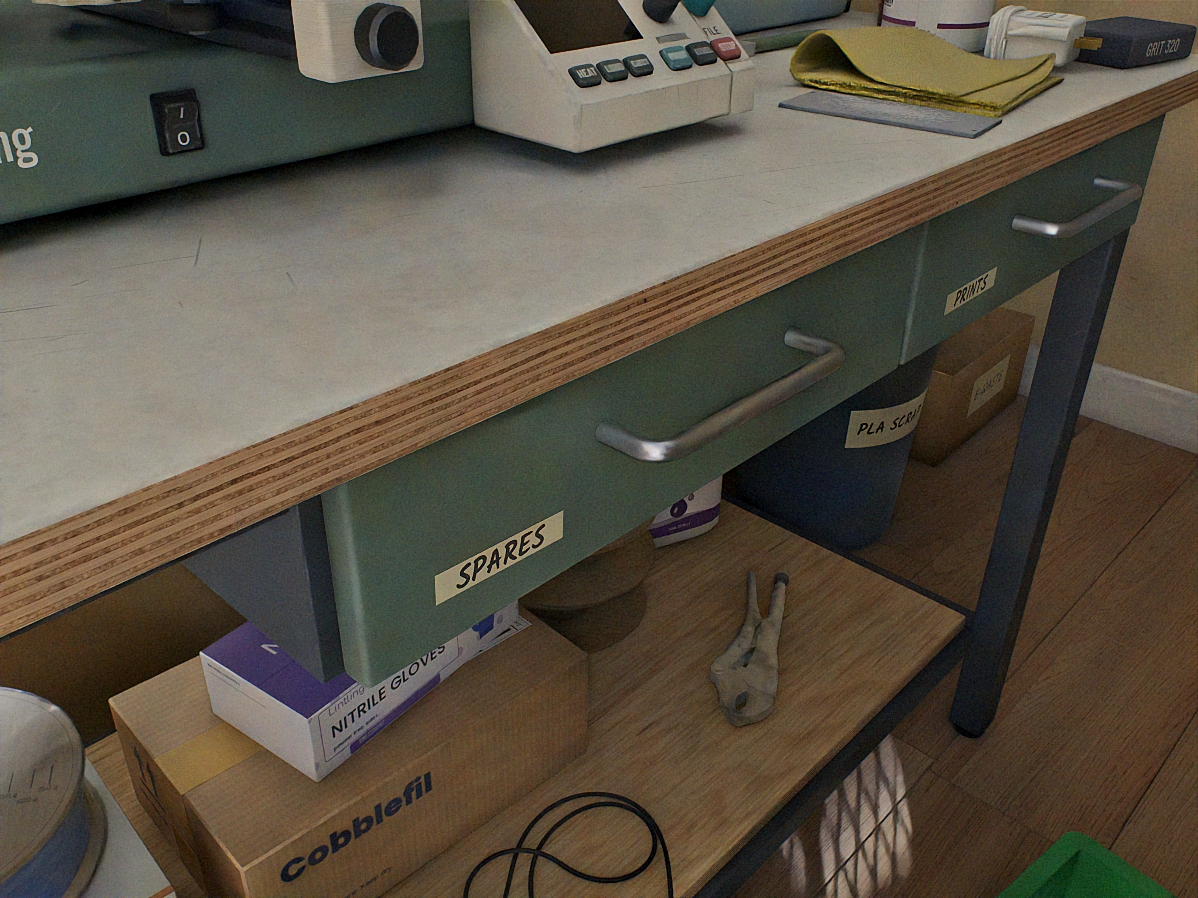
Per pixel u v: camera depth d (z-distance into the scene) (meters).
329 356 0.350
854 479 1.478
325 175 0.533
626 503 0.486
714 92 0.589
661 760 0.979
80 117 0.426
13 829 0.628
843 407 1.409
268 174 0.533
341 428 0.323
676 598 1.187
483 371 0.360
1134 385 1.863
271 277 0.411
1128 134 0.815
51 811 0.640
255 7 0.427
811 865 1.084
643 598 1.179
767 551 1.267
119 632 1.063
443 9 0.555
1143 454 1.822
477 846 0.893
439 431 0.355
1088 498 1.698
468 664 0.912
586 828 0.910
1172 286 1.770
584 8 0.552
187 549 0.298
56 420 0.310
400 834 0.836
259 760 0.814
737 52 0.600
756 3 0.919
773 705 1.030
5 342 0.355
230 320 0.374
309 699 0.780
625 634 1.126
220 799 0.781
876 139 0.614
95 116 0.430
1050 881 0.796
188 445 0.298
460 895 0.851
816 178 0.542
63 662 1.029
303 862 0.769
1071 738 1.242
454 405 0.356
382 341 0.361
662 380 0.472
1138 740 1.241
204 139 0.467
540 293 0.401
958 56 0.768
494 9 0.530
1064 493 1.709
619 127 0.542
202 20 0.427
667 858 0.875
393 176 0.533
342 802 0.780
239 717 0.829
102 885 0.674
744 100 0.612
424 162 0.556
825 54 0.775
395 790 0.811
